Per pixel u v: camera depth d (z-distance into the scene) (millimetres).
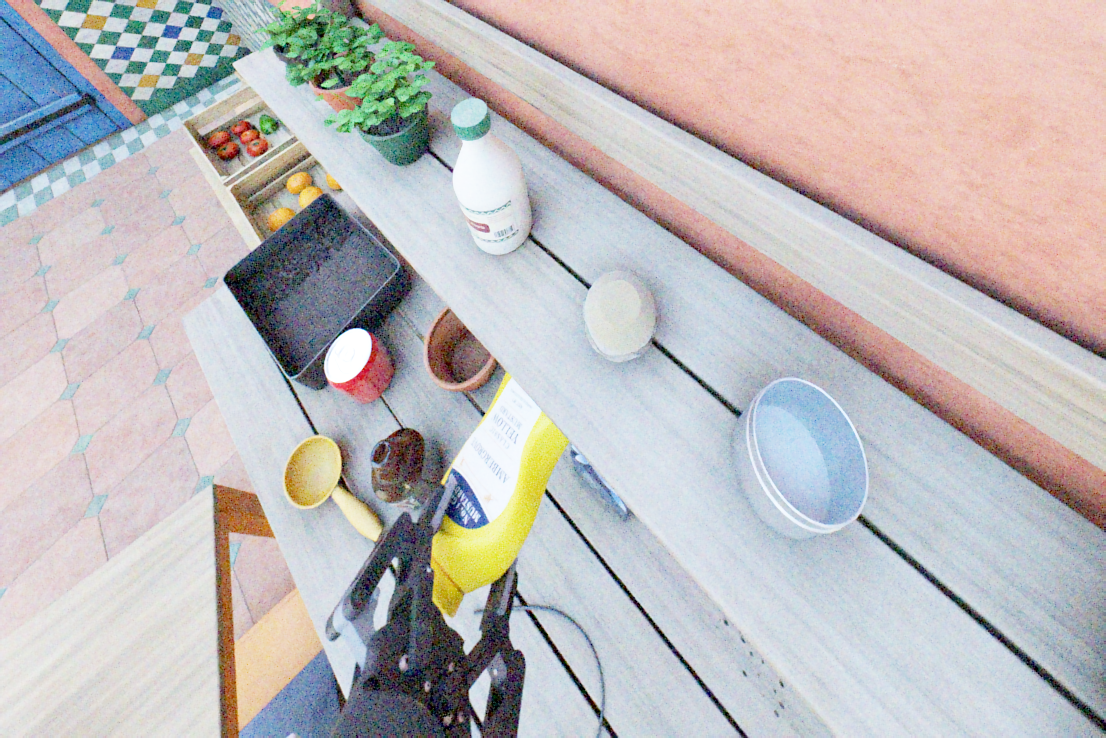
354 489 629
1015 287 270
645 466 338
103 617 563
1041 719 252
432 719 234
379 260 837
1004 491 322
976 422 350
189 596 574
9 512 1195
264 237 1294
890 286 294
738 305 423
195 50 2372
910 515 314
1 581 1101
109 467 1258
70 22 1957
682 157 369
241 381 734
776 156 342
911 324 299
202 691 519
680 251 465
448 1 573
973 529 308
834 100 284
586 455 345
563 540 585
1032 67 208
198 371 1431
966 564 296
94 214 1886
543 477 370
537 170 549
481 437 396
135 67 2194
